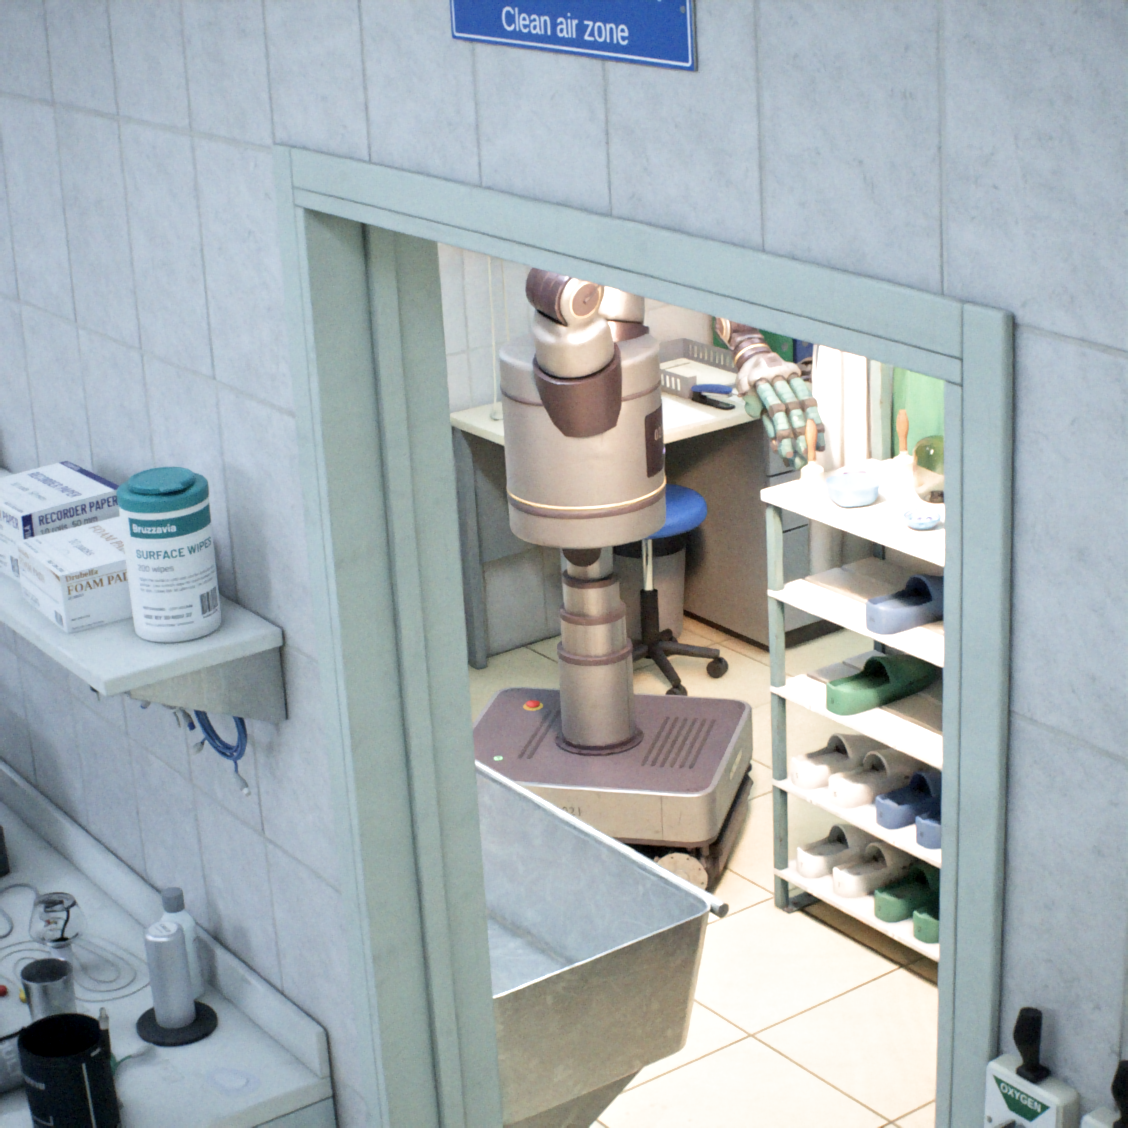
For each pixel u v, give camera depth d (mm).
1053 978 1757
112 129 2799
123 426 2988
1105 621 1620
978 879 1785
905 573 4928
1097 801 1670
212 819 3066
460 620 2678
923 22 1617
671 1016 3352
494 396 6271
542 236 2062
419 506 2603
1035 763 1717
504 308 6323
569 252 2033
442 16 2128
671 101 1879
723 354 6536
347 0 2262
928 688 4898
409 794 2701
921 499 4696
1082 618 1638
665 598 6574
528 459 5004
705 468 6531
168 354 2817
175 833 3192
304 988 2956
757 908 5149
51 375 3159
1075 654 1653
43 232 3062
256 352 2615
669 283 1925
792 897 5175
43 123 2976
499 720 5492
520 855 3730
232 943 3121
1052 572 1652
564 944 3658
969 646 1728
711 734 5355
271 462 2653
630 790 5103
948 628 1743
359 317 2492
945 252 1663
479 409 6320
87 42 2801
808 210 1774
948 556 1723
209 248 2652
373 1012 2769
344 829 2705
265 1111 2902
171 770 3146
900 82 1653
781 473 6336
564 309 4737
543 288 4748
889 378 4891
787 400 4772
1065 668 1665
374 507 2568
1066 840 1708
